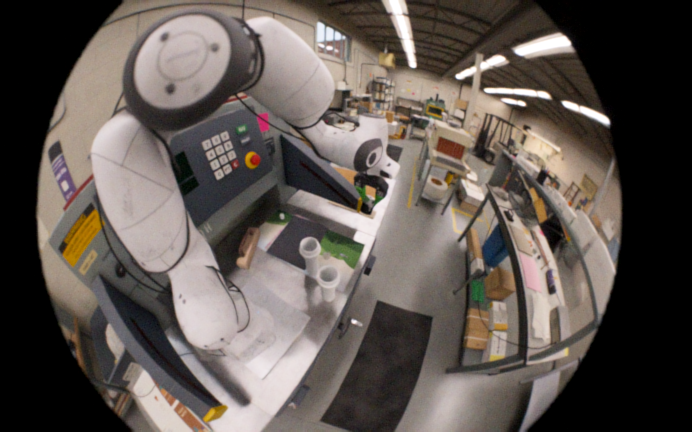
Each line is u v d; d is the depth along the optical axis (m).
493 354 0.550
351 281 0.613
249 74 0.106
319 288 0.590
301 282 0.606
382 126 0.382
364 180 0.562
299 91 0.173
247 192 0.674
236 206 0.639
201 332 0.146
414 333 1.096
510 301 1.050
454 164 1.656
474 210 2.261
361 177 0.562
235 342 0.335
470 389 0.519
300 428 0.498
